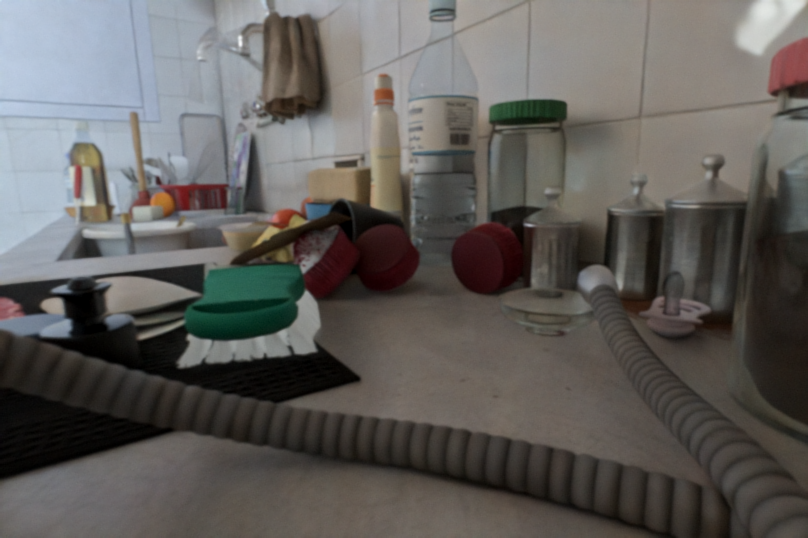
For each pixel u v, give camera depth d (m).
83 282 0.262
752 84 0.374
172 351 0.305
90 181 1.343
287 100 1.062
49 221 1.784
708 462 0.136
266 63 1.058
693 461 0.182
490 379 0.259
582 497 0.150
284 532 0.149
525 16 0.563
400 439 0.175
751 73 0.374
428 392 0.245
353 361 0.289
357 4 0.912
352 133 0.998
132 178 1.831
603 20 0.477
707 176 0.350
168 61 1.914
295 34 1.044
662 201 0.447
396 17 0.802
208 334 0.245
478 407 0.228
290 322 0.266
